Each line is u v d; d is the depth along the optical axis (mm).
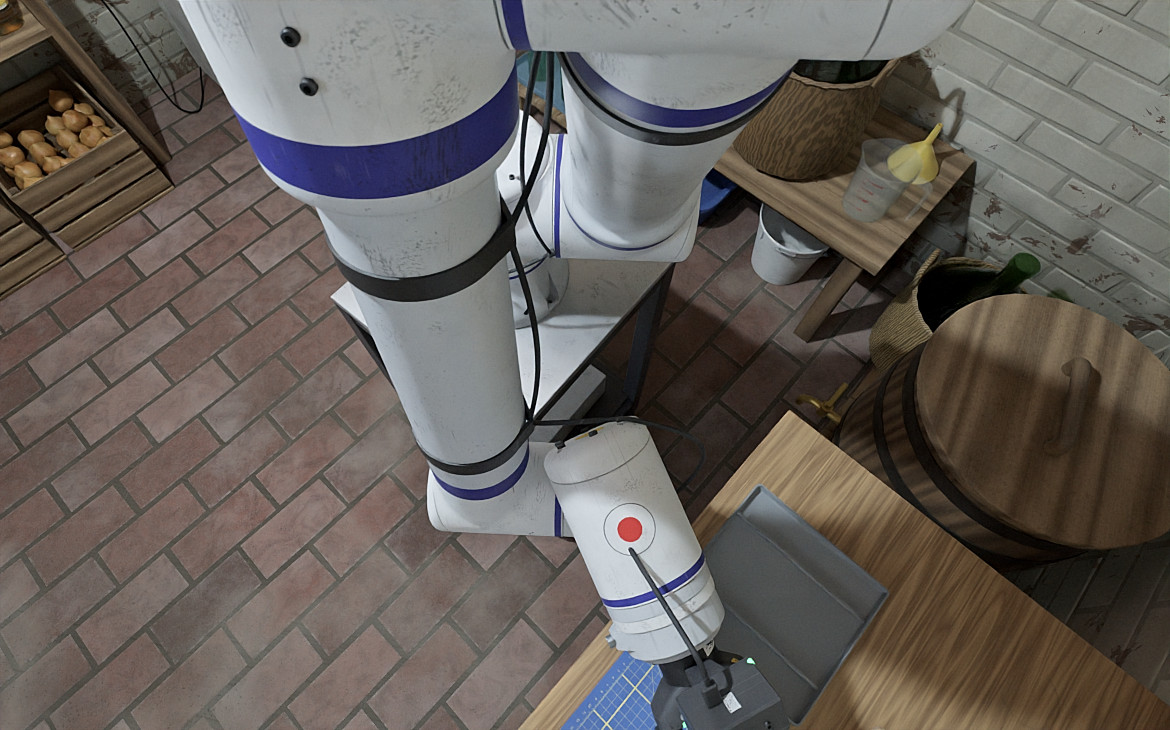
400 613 1461
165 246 1905
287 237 1919
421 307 350
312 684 1397
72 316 1801
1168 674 797
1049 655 748
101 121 1950
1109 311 1503
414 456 1624
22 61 1848
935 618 765
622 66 263
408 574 1500
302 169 257
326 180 259
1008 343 961
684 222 687
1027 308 988
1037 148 1368
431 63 229
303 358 1745
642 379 1452
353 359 1743
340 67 217
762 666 739
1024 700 727
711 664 512
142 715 1371
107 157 1786
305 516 1556
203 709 1377
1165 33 1093
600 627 1450
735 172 1459
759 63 245
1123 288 1443
